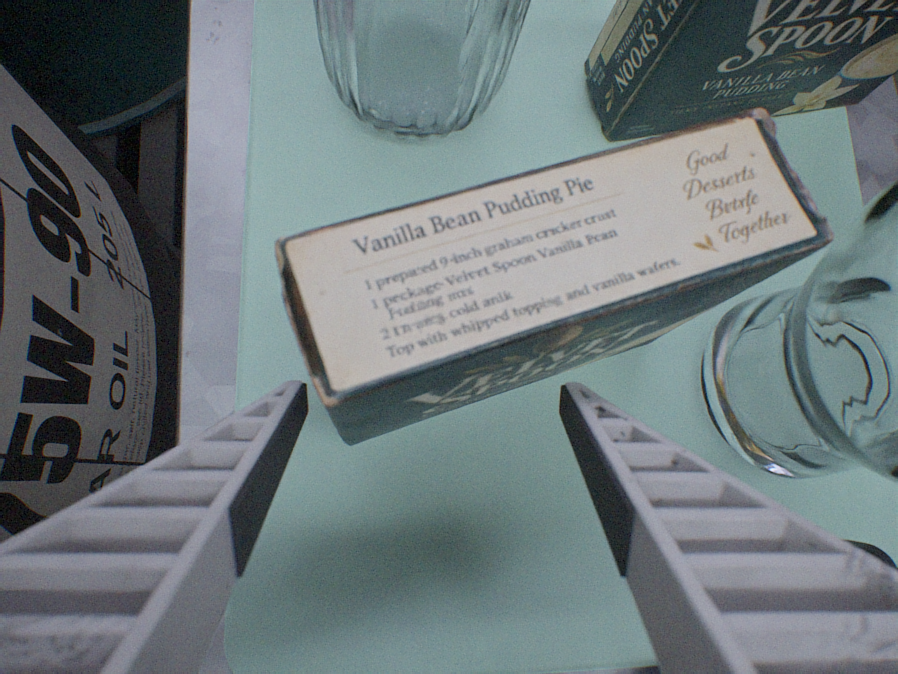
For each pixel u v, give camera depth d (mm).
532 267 117
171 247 737
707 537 96
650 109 208
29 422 257
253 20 219
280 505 186
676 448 118
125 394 353
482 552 190
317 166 211
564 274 117
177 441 189
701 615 74
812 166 236
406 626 183
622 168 125
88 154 462
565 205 121
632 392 207
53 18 603
